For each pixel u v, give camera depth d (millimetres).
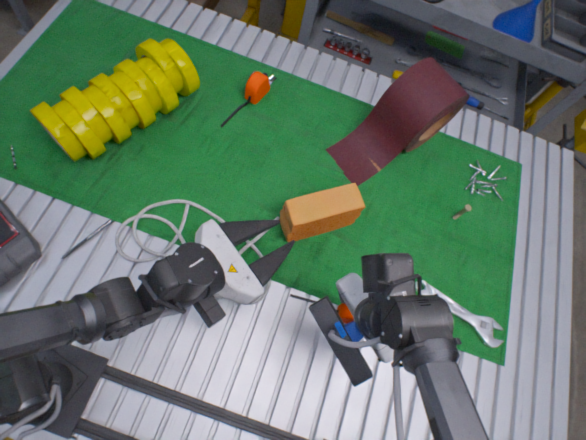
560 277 876
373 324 469
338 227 819
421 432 701
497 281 844
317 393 699
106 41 922
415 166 927
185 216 778
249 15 1838
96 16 946
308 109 940
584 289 1746
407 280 442
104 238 744
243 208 813
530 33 1045
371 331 469
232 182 832
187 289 454
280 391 690
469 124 1009
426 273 824
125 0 982
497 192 924
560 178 999
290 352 730
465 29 1020
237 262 578
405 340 384
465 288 825
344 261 804
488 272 849
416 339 373
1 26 1781
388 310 414
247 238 635
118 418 633
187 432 652
